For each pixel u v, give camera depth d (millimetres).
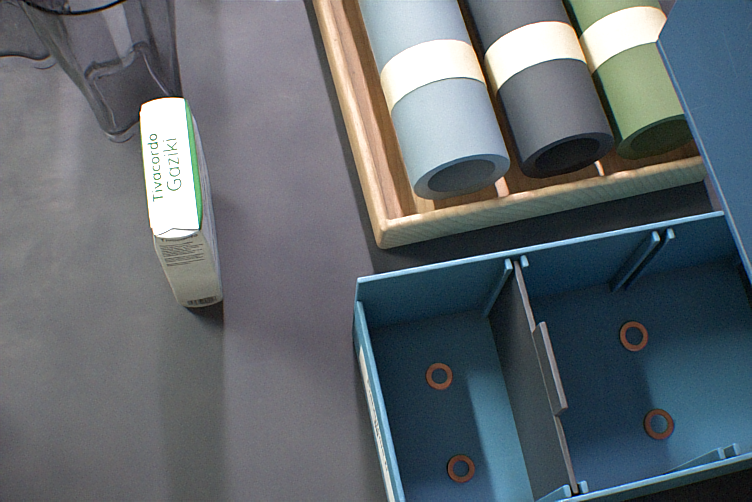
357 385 527
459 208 533
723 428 524
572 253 483
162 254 456
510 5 550
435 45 535
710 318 547
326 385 526
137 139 571
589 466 514
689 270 556
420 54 534
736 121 204
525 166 546
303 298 542
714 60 207
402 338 534
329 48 577
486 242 559
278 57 595
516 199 537
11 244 544
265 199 562
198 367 526
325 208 562
